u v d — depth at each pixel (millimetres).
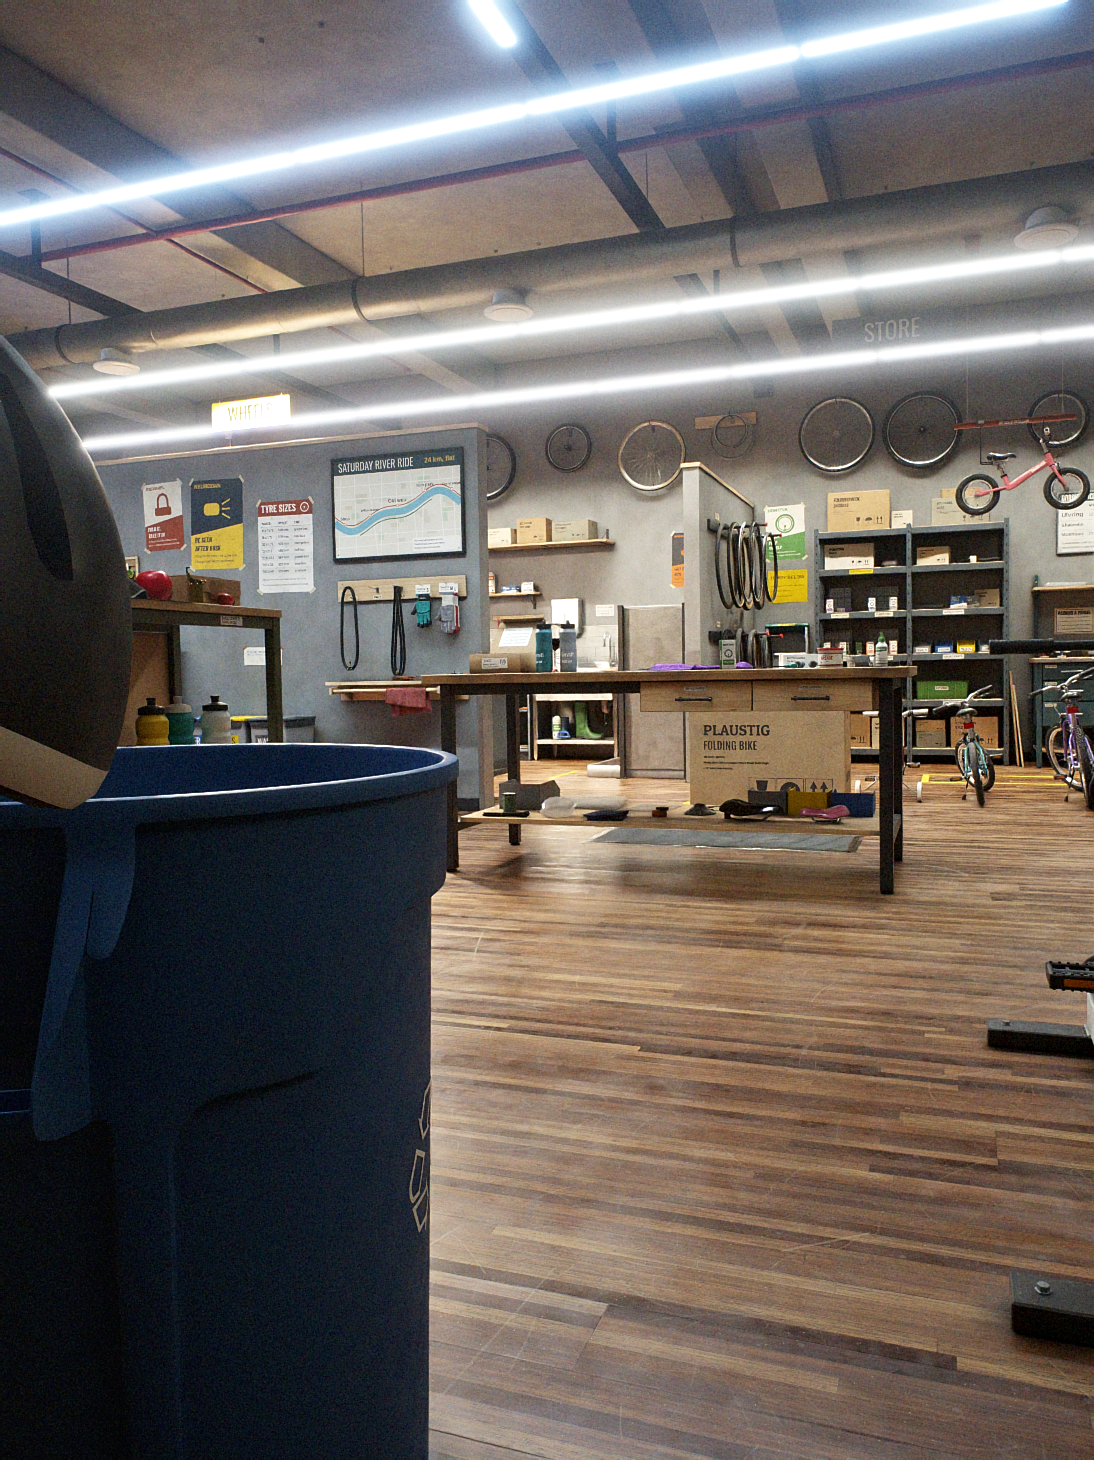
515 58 4535
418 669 6872
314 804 844
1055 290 9150
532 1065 2386
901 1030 2571
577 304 9286
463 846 5409
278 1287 875
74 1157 803
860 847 5167
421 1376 1061
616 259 6243
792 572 10135
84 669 296
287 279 7674
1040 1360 1347
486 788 6780
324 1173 901
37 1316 809
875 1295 1492
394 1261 986
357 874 896
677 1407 1273
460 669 6771
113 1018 788
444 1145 1990
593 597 10818
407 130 5069
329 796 854
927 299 9319
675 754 8529
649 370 10507
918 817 6145
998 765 9177
